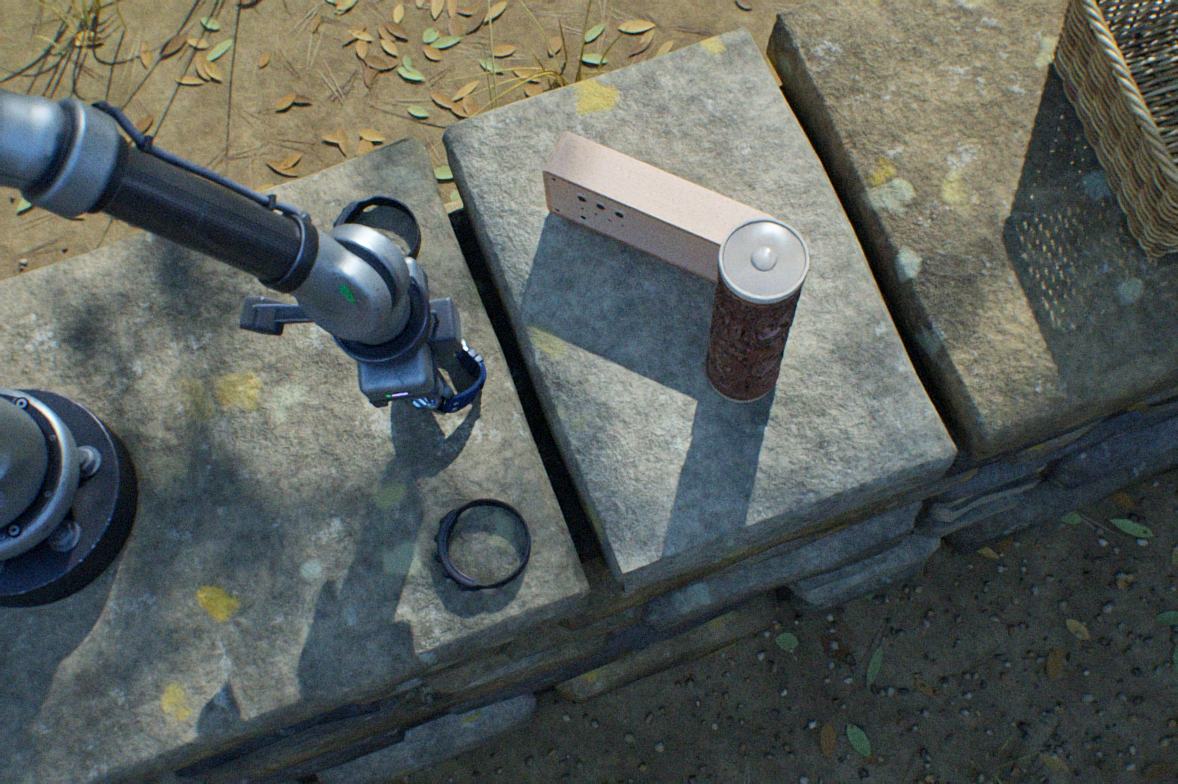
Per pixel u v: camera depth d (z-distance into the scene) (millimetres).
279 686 1106
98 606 1131
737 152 1248
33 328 1211
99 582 1137
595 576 1229
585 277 1213
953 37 1281
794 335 1191
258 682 1108
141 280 1223
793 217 1226
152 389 1190
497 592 1126
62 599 1134
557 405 1176
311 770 1588
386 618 1122
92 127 748
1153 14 1255
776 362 1121
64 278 1225
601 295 1207
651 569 1140
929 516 1663
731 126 1257
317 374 1190
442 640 1115
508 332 1280
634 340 1193
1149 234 1170
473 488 1155
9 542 1046
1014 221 1220
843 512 1199
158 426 1179
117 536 1127
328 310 896
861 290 1202
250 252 834
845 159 1252
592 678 1702
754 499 1146
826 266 1210
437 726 1685
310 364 1193
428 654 1116
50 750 1095
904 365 1180
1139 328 1185
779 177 1239
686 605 1470
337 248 874
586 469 1158
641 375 1183
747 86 1269
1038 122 1250
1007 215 1222
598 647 1454
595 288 1209
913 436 1159
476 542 1140
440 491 1154
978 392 1170
